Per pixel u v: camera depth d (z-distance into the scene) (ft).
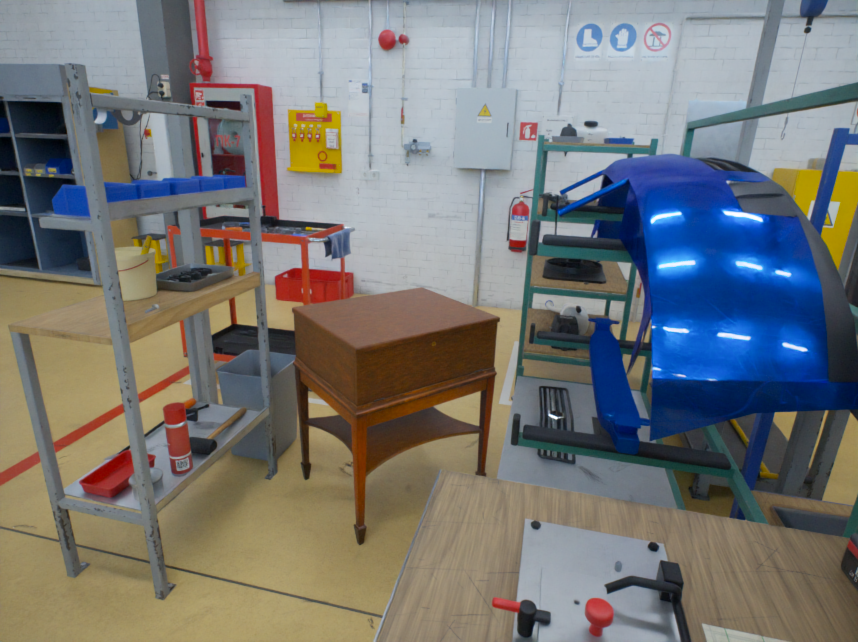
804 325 2.860
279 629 5.032
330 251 9.268
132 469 5.715
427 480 7.360
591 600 1.642
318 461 7.701
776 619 1.881
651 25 12.479
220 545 6.042
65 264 17.188
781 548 2.226
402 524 6.487
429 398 6.118
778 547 2.231
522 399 8.403
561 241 4.121
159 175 7.362
